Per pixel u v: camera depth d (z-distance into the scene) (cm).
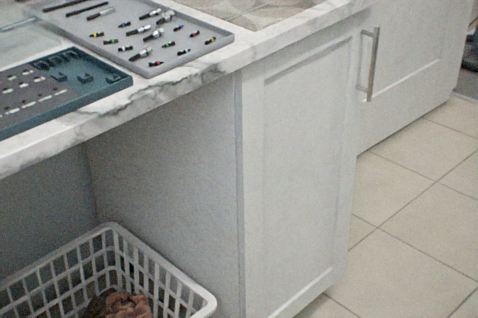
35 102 92.3
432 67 249.7
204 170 135.3
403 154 240.1
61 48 110.9
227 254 142.4
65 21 119.5
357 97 145.1
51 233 175.6
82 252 186.4
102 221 184.5
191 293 150.8
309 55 126.2
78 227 181.5
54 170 168.0
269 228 142.1
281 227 145.5
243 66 110.5
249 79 116.2
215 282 151.4
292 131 133.9
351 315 177.6
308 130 138.0
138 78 101.3
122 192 167.7
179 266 161.4
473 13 344.6
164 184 150.1
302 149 139.2
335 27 128.7
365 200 218.2
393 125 247.6
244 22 117.9
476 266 192.0
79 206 178.7
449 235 203.2
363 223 208.6
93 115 92.2
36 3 124.0
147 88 98.5
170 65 102.7
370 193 221.3
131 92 97.6
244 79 115.2
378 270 191.3
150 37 111.0
